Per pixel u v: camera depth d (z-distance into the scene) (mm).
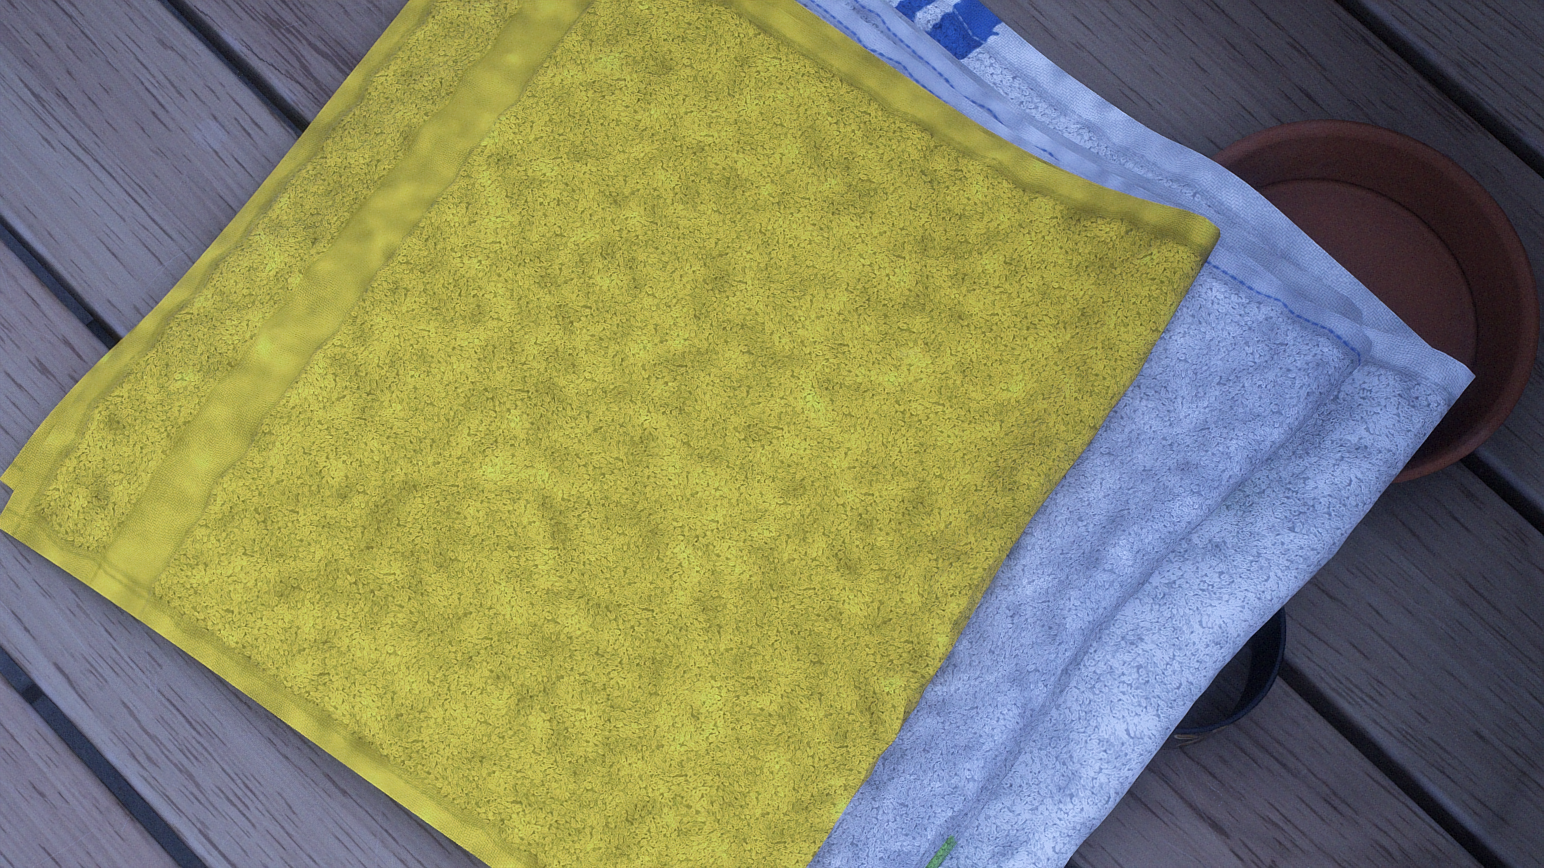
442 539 671
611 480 675
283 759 687
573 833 653
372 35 748
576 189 699
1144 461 660
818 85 709
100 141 739
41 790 684
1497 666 695
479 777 659
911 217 697
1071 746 659
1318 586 702
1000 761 643
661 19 716
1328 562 704
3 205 733
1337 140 715
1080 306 676
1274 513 664
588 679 660
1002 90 740
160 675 694
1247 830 682
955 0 748
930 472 674
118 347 705
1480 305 714
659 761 654
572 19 720
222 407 685
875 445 678
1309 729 689
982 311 687
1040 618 644
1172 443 659
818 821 644
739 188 699
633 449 678
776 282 692
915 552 667
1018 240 691
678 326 688
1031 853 659
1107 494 659
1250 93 744
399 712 664
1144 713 652
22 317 723
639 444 678
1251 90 744
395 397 682
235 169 736
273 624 672
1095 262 677
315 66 745
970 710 652
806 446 678
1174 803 684
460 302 690
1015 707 639
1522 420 715
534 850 655
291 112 749
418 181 705
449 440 679
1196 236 659
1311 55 747
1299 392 649
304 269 699
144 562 683
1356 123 713
